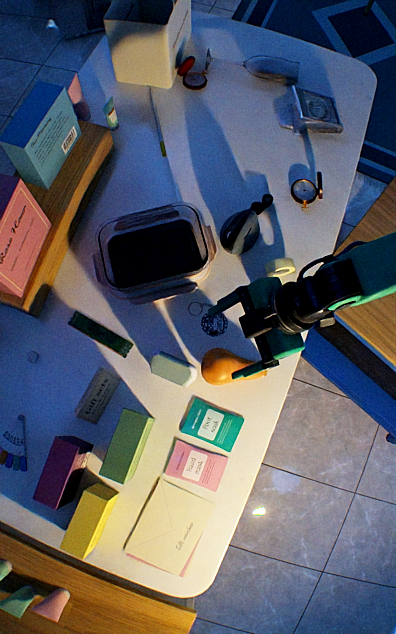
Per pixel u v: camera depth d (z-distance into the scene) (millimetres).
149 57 986
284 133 1062
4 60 2017
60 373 934
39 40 2044
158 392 928
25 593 791
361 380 1531
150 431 910
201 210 1014
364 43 2046
